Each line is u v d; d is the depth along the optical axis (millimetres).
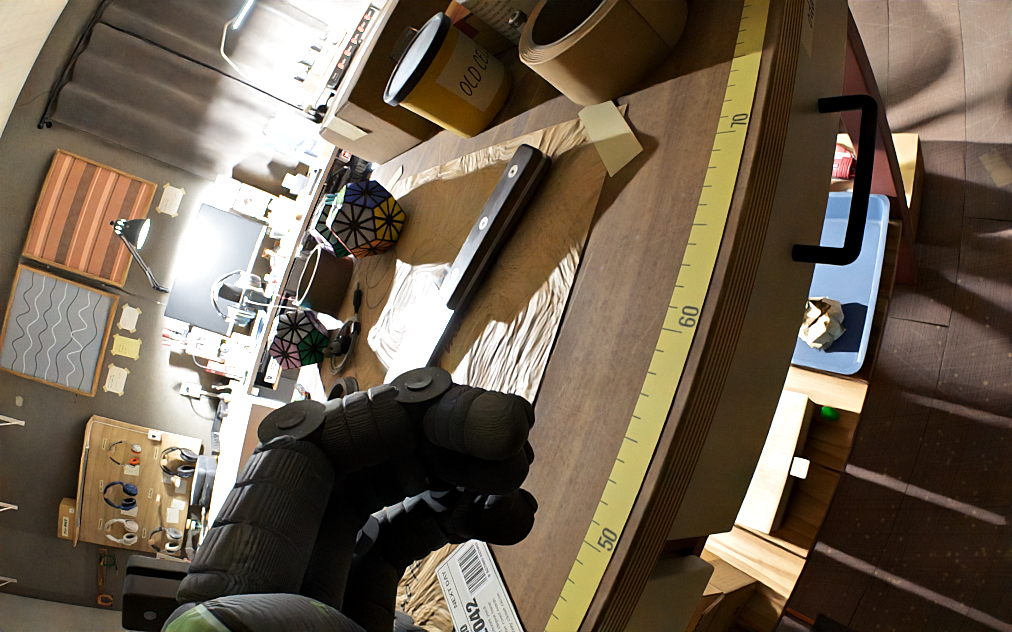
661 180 209
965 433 580
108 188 1773
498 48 401
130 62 1700
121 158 1819
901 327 719
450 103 353
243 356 1946
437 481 105
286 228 2060
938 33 700
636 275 206
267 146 2138
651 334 191
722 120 187
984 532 507
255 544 57
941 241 678
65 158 1607
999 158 590
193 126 1974
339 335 517
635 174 224
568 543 192
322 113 2252
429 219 413
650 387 183
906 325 711
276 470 70
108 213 1798
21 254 1596
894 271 542
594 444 198
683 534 216
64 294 1733
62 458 1859
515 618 199
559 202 266
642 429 180
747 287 180
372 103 454
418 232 424
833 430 559
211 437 2276
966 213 641
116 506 1999
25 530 1735
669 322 185
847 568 676
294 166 2340
